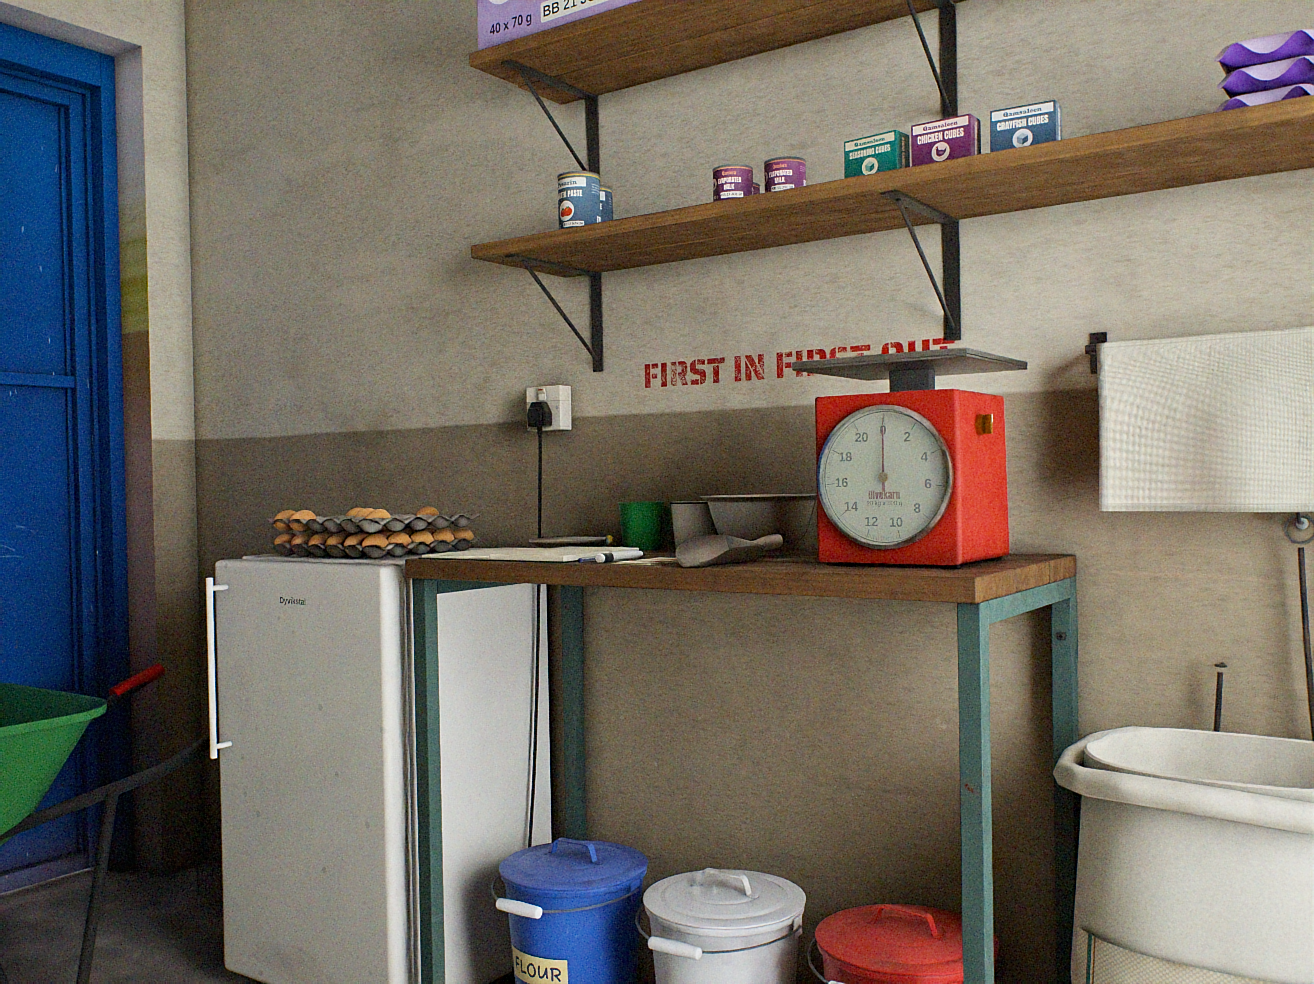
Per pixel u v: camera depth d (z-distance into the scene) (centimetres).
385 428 261.1
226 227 292.5
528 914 187.7
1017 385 180.3
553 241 197.5
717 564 169.0
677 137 215.0
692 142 213.1
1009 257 180.5
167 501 295.6
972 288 184.0
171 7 297.6
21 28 278.4
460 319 247.3
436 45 249.5
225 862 225.3
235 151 289.7
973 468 154.8
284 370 280.8
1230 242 162.9
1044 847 179.5
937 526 152.6
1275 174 159.5
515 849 225.1
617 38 195.9
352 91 264.9
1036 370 178.6
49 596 293.1
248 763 220.5
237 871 223.2
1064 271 175.8
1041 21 177.0
